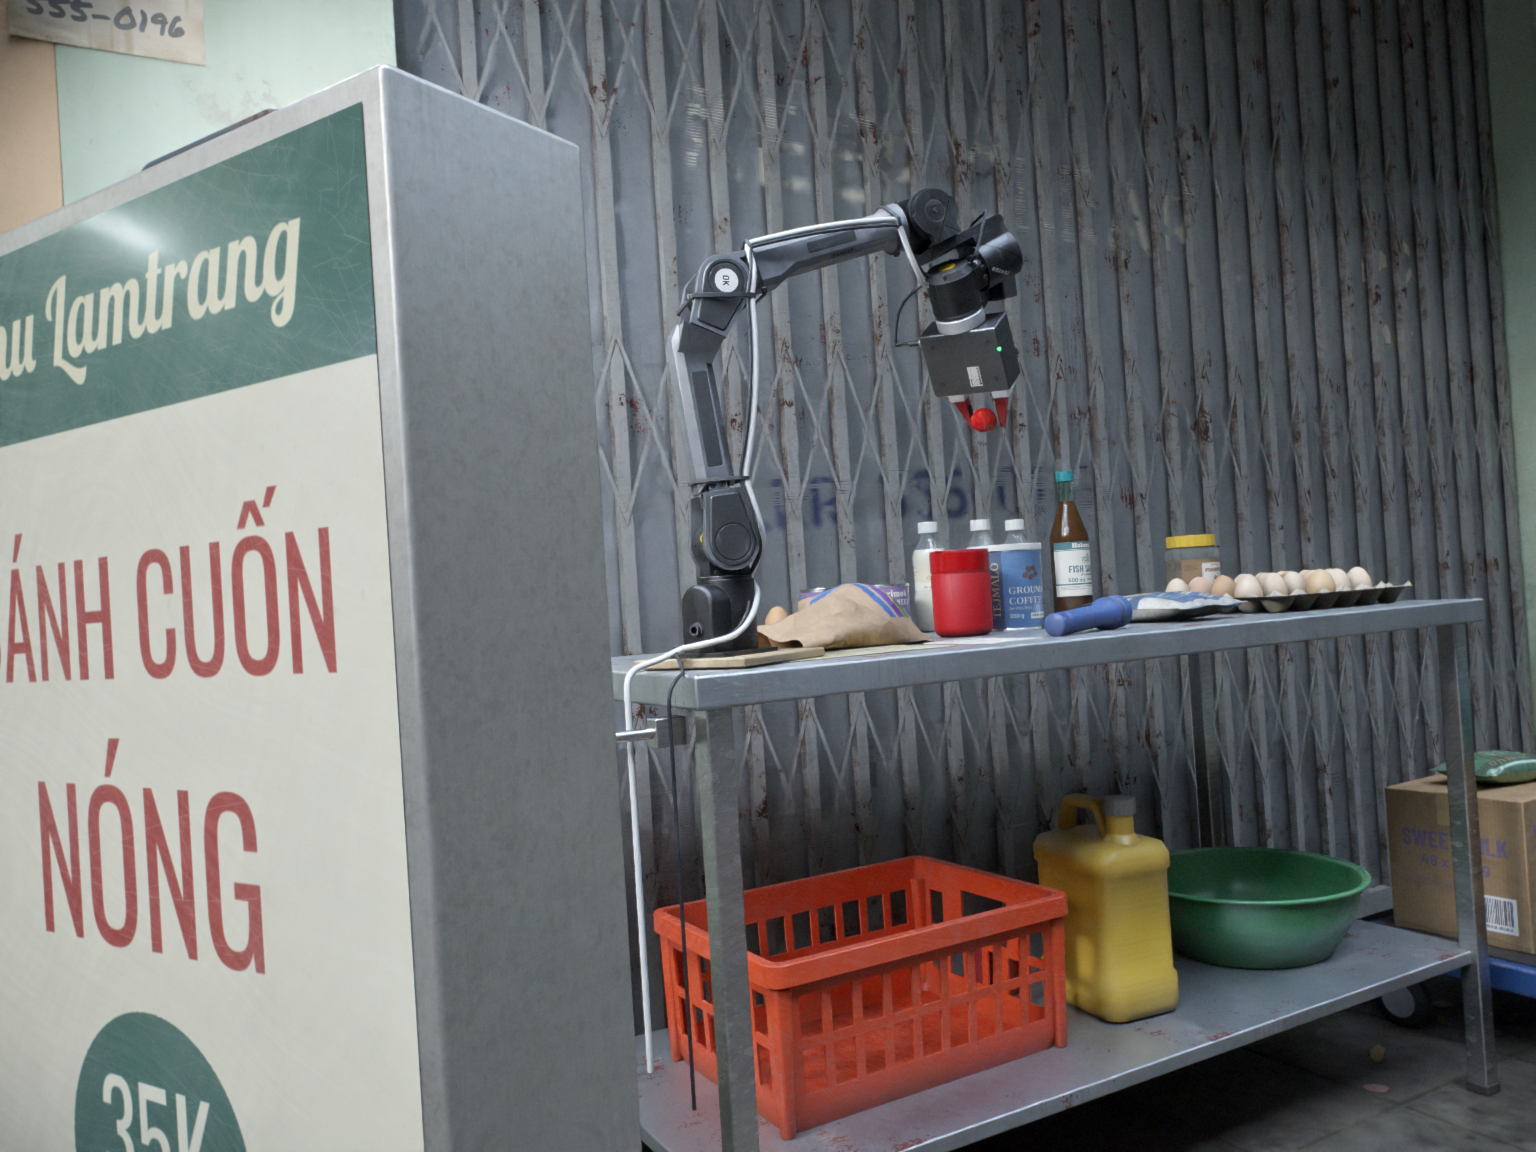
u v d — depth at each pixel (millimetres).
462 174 552
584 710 601
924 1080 1430
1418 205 2966
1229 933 1766
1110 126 2460
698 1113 1412
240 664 583
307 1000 560
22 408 693
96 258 645
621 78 1933
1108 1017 1607
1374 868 2799
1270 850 2045
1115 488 2438
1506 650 3107
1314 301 2766
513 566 565
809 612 1506
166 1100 628
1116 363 2455
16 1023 714
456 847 525
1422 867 2073
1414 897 2088
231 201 578
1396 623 1706
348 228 531
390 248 518
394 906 525
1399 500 2908
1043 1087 1423
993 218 1403
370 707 531
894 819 2134
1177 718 2498
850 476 2119
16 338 695
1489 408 3116
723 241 1985
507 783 553
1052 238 2350
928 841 2169
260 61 1529
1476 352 3065
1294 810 2639
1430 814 2056
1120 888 1607
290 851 565
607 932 605
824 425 2096
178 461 608
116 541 641
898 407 2177
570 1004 579
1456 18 3073
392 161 518
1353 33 2872
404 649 518
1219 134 2606
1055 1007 1537
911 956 1421
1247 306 2663
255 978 582
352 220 529
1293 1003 1642
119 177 1444
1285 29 2771
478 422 551
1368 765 2805
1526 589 3124
